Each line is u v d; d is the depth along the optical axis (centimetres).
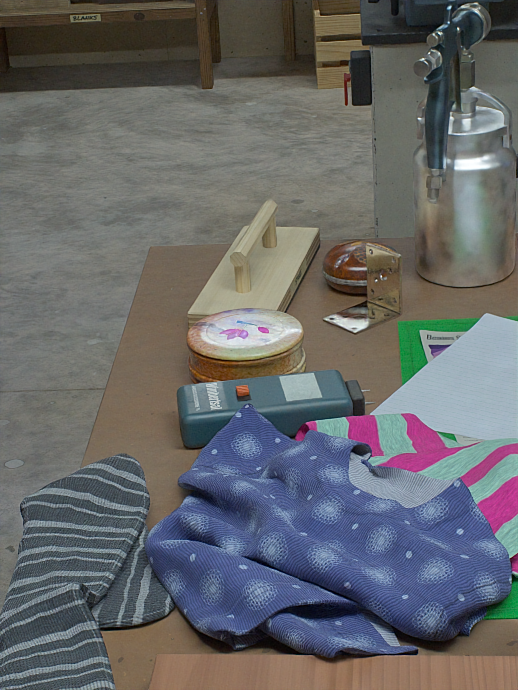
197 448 118.1
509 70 334.5
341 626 94.8
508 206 141.3
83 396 318.9
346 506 102.1
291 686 87.8
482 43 332.2
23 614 95.7
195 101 516.3
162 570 99.5
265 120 491.5
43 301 366.4
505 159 139.2
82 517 106.5
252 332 127.9
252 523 102.5
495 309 138.6
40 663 93.0
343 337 135.0
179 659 90.8
